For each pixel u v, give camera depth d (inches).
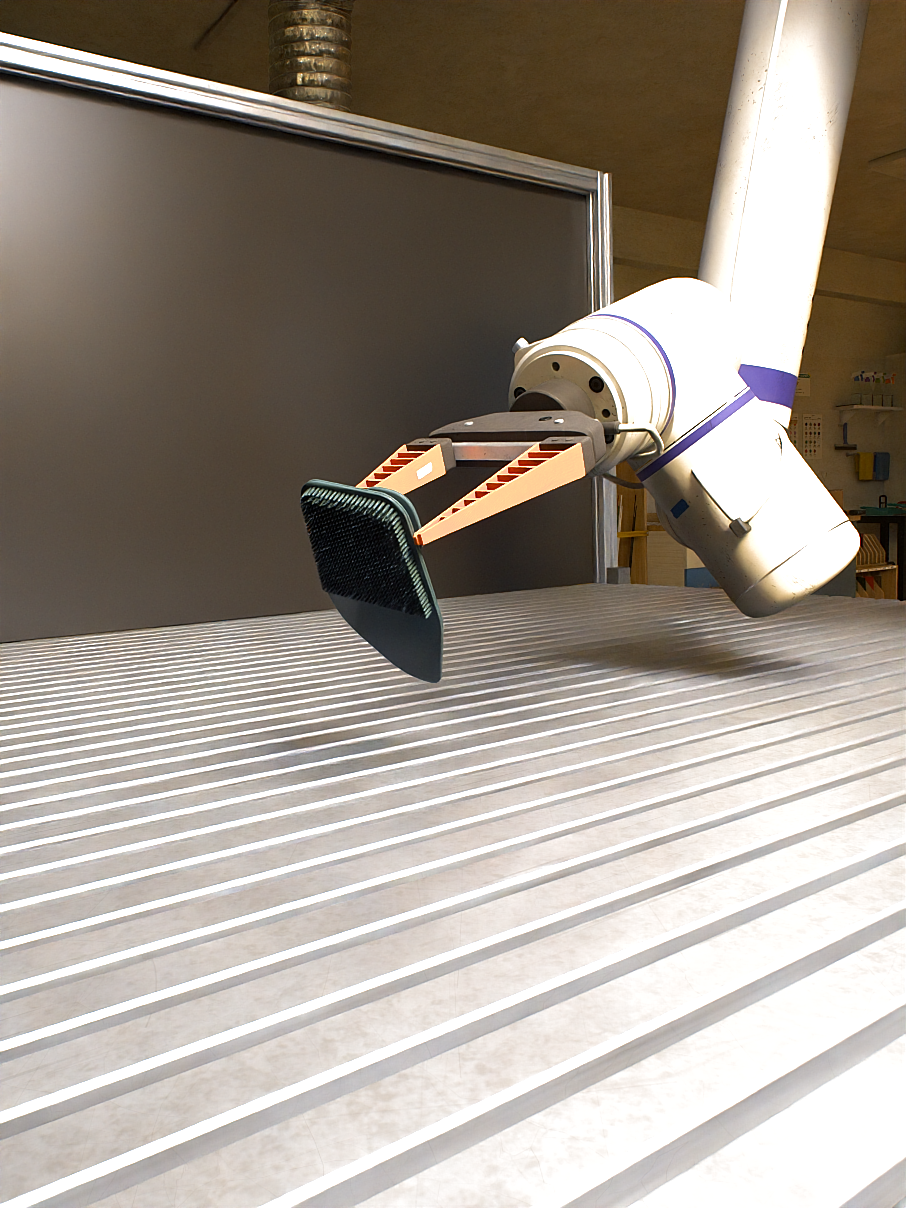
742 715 23.54
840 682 27.20
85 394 44.20
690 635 37.58
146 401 45.82
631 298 26.94
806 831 15.54
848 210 213.75
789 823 15.69
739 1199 7.34
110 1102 8.84
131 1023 10.21
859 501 269.09
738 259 28.71
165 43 127.31
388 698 27.56
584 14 123.66
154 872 14.68
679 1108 8.46
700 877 14.10
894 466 271.74
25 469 42.97
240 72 136.44
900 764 19.44
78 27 122.37
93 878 14.38
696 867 14.06
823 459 258.40
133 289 45.10
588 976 11.07
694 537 27.37
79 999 10.76
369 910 12.88
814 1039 9.46
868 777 18.06
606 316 25.26
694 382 25.91
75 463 44.17
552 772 19.27
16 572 43.06
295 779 19.32
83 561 44.68
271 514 49.92
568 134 163.78
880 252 252.36
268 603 50.18
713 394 25.98
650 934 11.87
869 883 13.17
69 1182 7.84
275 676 31.57
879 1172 7.64
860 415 266.40
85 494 44.52
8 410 42.39
